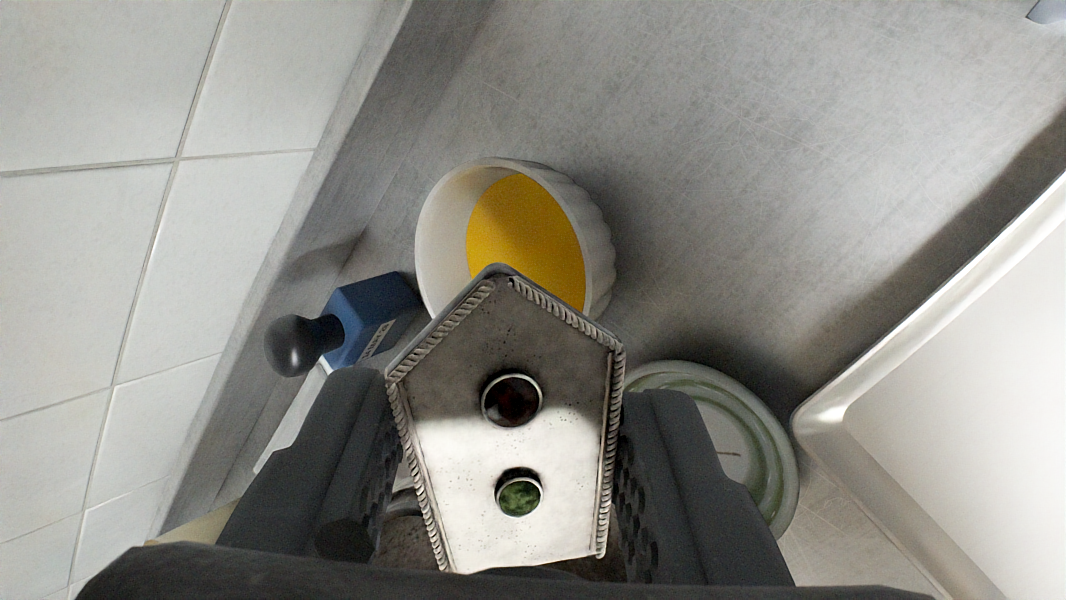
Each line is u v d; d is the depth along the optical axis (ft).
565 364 0.268
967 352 0.718
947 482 0.742
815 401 0.799
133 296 1.136
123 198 0.953
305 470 0.222
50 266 0.944
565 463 0.278
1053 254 0.652
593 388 0.272
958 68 0.703
